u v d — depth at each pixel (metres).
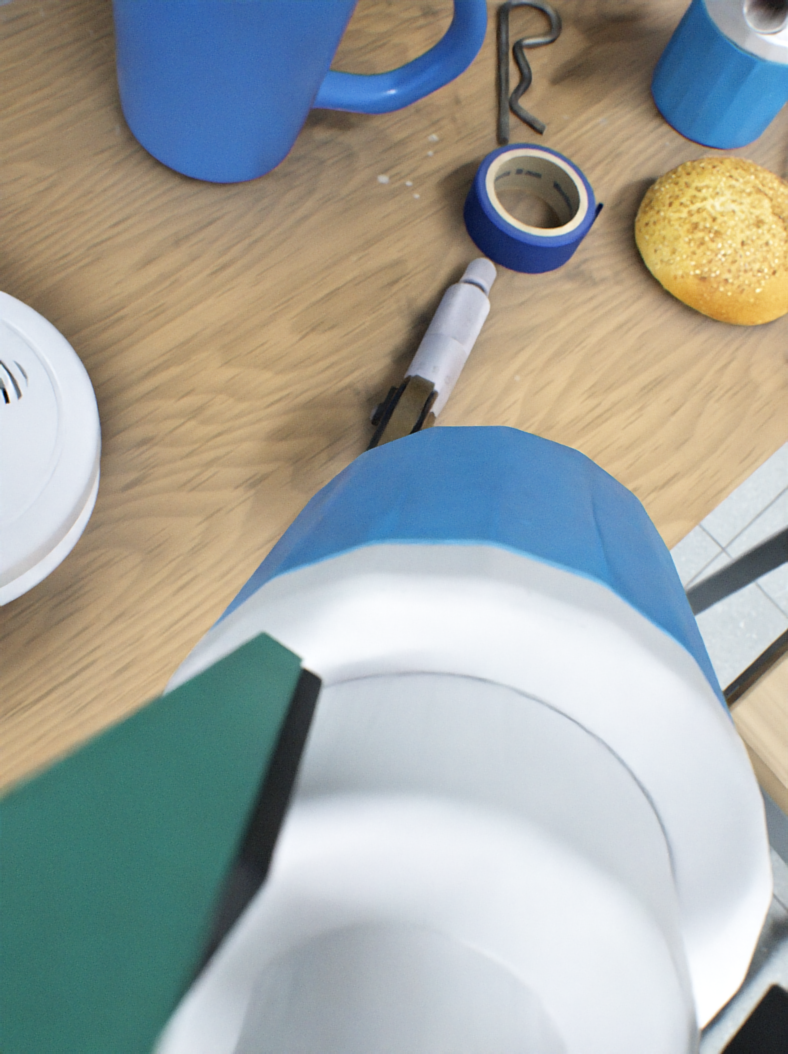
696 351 0.386
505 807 0.064
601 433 0.363
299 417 0.339
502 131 0.404
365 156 0.388
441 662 0.078
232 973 0.069
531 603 0.076
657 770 0.078
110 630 0.298
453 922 0.064
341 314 0.358
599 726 0.078
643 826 0.074
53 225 0.347
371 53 0.409
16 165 0.353
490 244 0.375
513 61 0.425
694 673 0.080
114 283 0.343
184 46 0.301
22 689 0.287
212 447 0.328
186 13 0.289
